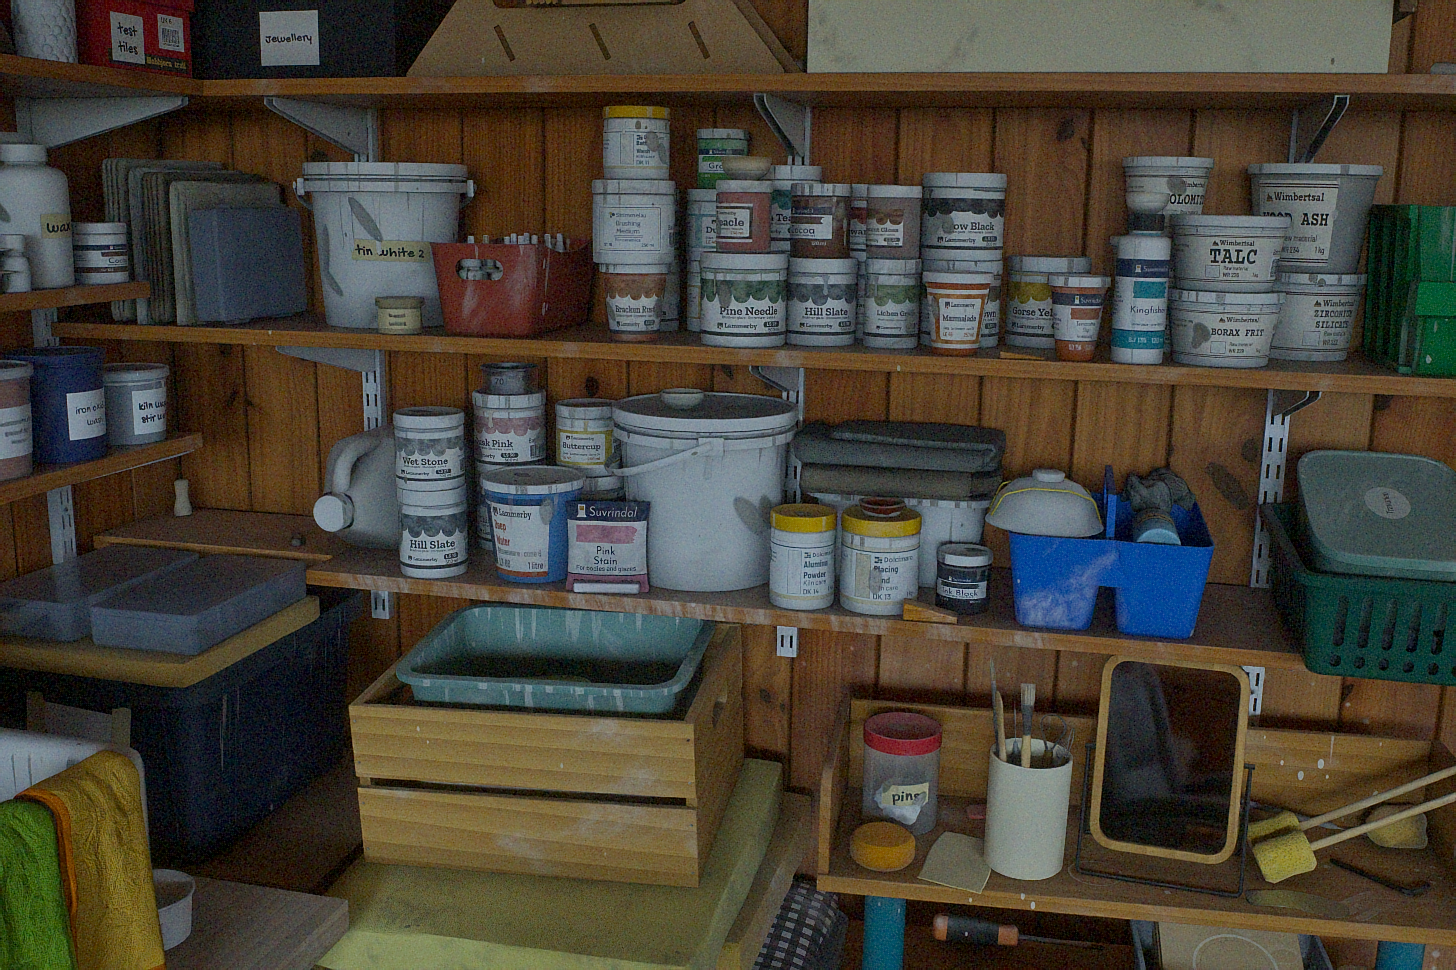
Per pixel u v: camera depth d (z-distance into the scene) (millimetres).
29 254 1383
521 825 1483
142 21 1468
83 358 1442
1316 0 1282
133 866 1051
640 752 1435
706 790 1499
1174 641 1427
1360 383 1337
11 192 1367
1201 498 1647
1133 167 1494
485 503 1742
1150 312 1378
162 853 1555
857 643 1786
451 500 1611
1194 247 1369
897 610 1504
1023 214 1632
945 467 1537
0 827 929
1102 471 1668
